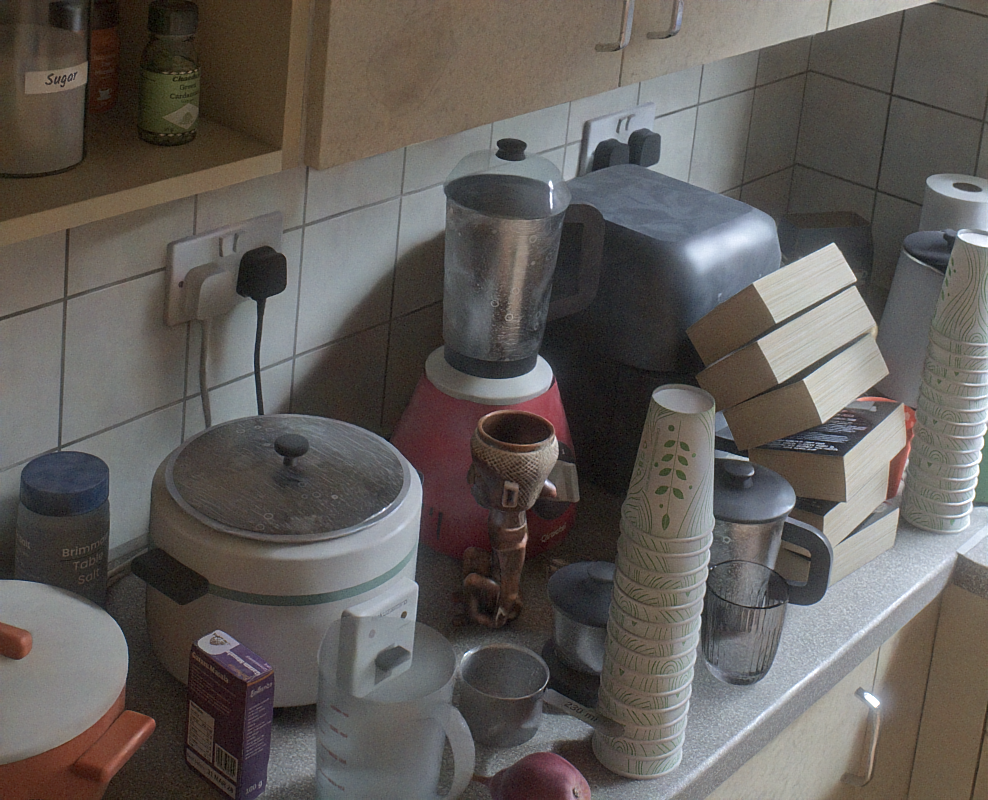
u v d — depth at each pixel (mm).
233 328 1788
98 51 1367
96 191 1224
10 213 1169
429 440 1769
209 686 1403
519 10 1516
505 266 1723
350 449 1614
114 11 1374
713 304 1893
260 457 1577
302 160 1370
